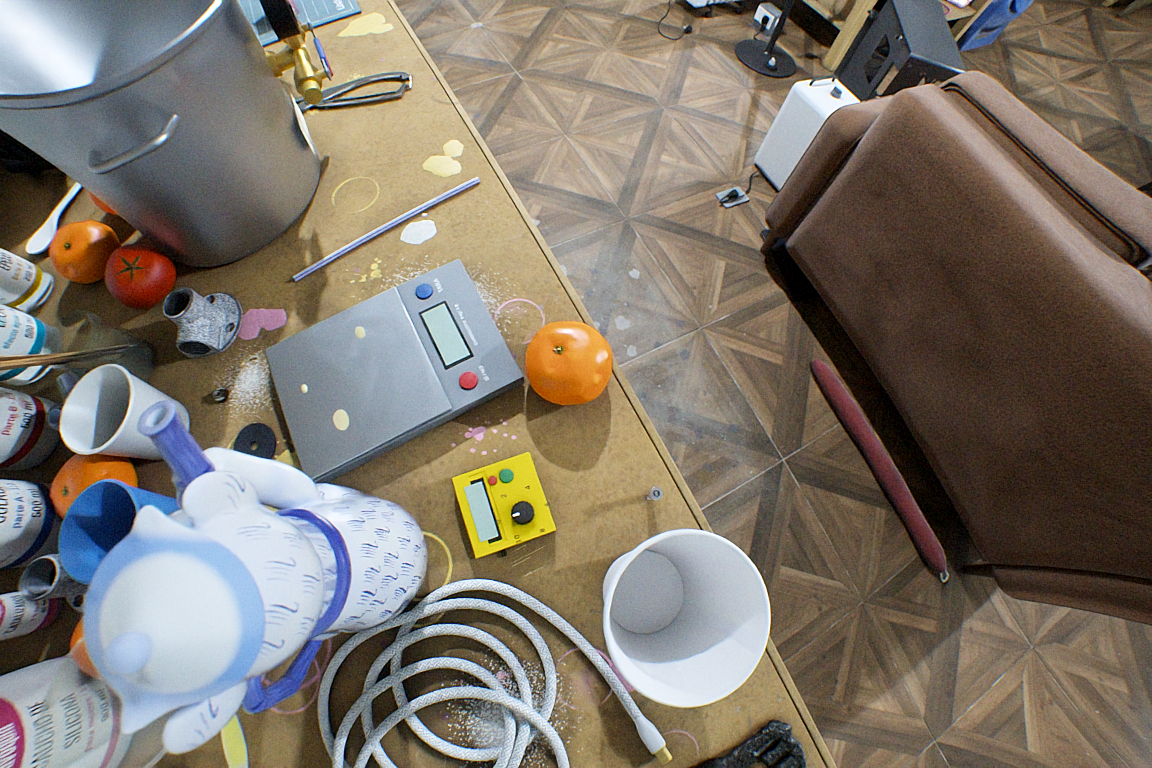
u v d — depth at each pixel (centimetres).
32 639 27.6
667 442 123.3
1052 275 64.0
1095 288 60.1
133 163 25.9
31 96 20.2
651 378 129.4
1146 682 103.8
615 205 150.2
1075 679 103.0
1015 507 86.1
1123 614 72.8
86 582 22.8
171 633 10.2
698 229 148.4
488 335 35.8
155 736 26.0
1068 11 234.2
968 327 83.8
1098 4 237.0
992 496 91.3
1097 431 65.9
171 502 29.1
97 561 25.2
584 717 28.5
